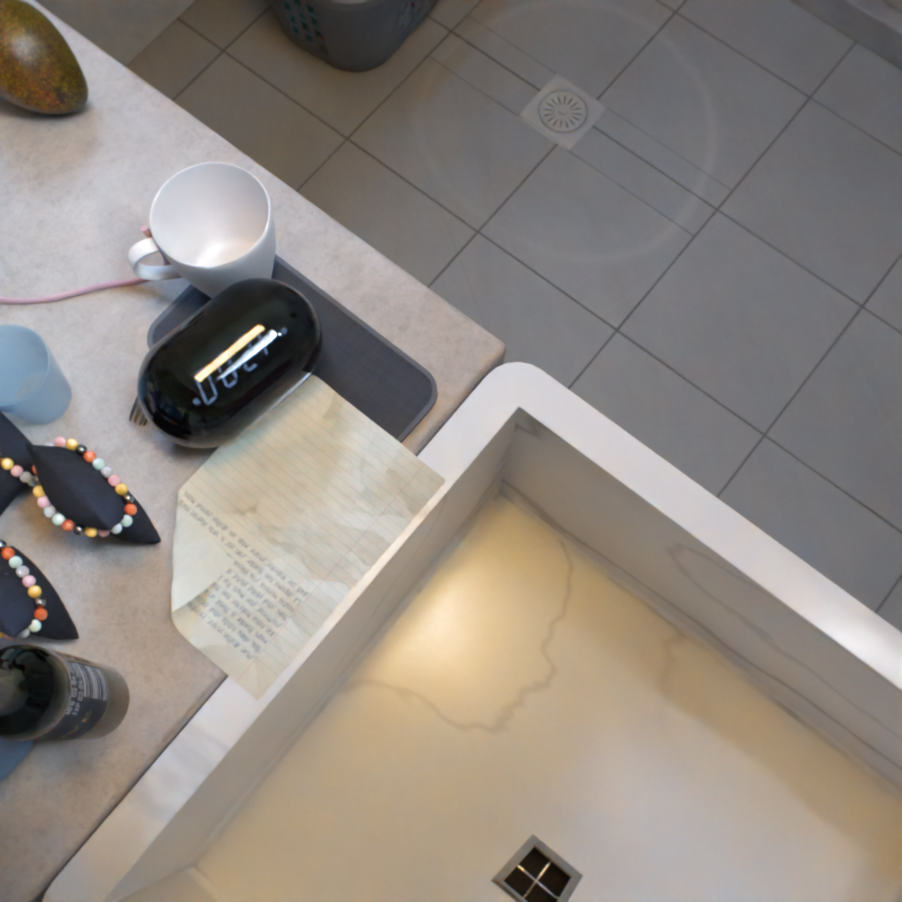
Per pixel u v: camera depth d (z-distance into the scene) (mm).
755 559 651
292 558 650
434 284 1701
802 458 1616
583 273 1708
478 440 673
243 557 650
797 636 677
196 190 658
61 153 734
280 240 715
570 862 788
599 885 783
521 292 1698
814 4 1834
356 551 651
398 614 840
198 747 617
